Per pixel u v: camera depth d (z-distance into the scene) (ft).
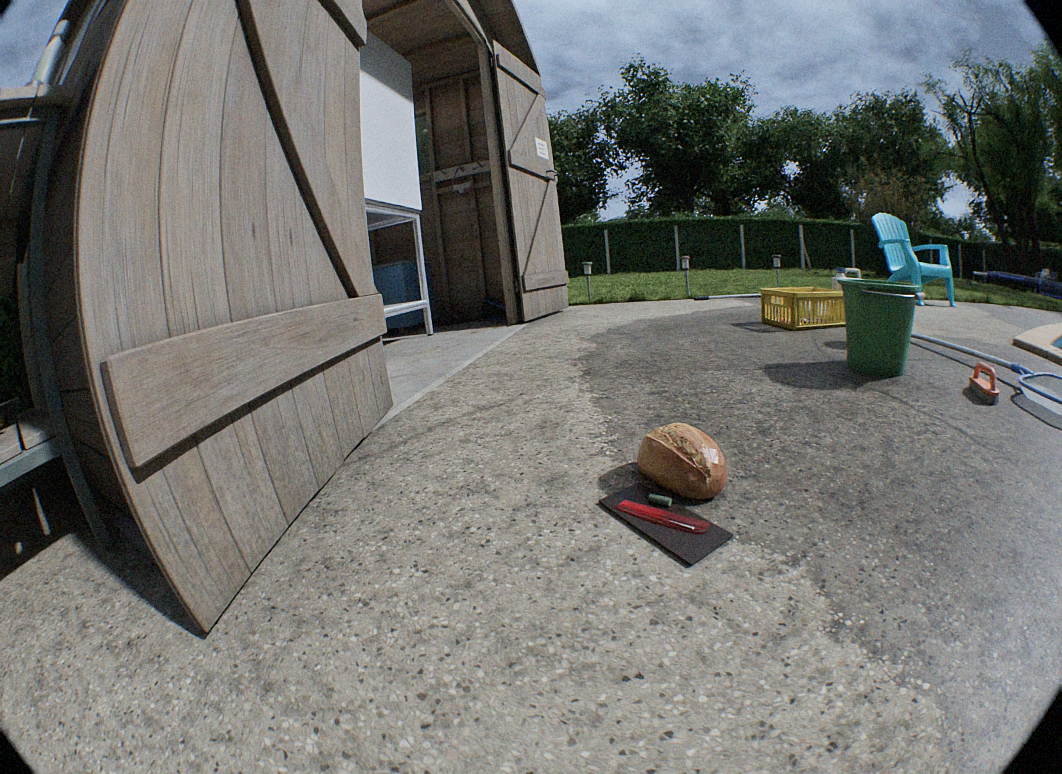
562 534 1.480
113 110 0.495
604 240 47.150
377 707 0.735
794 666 0.653
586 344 5.246
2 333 2.819
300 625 1.011
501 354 5.199
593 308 9.783
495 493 1.851
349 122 2.395
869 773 0.224
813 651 0.669
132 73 0.506
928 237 32.857
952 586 0.554
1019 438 0.898
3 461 0.579
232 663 0.779
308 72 1.687
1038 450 0.684
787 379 2.862
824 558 0.992
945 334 3.515
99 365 0.617
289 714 0.654
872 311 2.431
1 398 2.800
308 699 0.722
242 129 1.207
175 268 0.937
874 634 0.607
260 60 1.163
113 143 0.546
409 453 2.403
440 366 4.757
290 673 0.802
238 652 0.832
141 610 0.857
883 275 20.722
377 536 1.552
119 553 1.158
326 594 1.179
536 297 8.220
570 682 0.811
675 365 3.726
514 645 0.963
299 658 0.868
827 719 0.447
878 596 0.725
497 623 1.056
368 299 2.631
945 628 0.443
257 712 0.627
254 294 1.423
